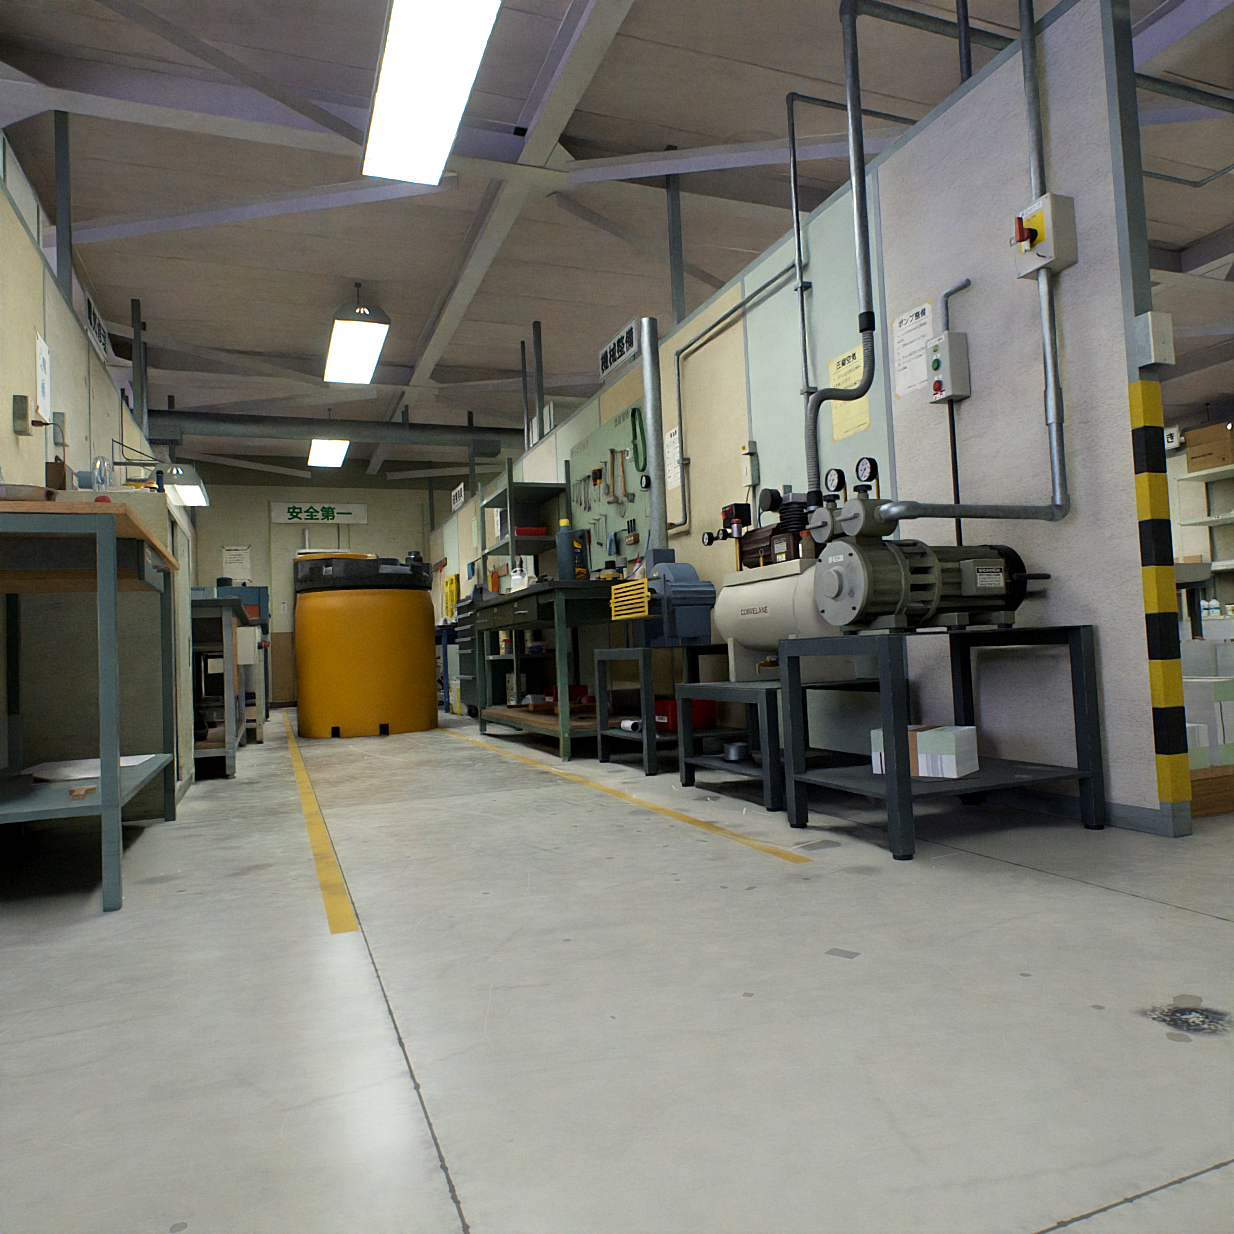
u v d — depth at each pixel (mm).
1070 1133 863
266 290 6004
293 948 1537
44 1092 1045
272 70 3793
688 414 4335
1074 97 2246
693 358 4270
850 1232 733
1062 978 1249
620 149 4493
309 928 1649
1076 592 2277
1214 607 7589
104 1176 865
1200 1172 792
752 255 5806
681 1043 1098
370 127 3647
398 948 1511
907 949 1393
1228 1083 943
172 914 1787
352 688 5891
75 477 3192
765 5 3541
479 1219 772
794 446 3473
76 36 3539
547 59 3788
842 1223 745
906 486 2871
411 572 6157
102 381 4550
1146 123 4029
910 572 2256
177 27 3229
